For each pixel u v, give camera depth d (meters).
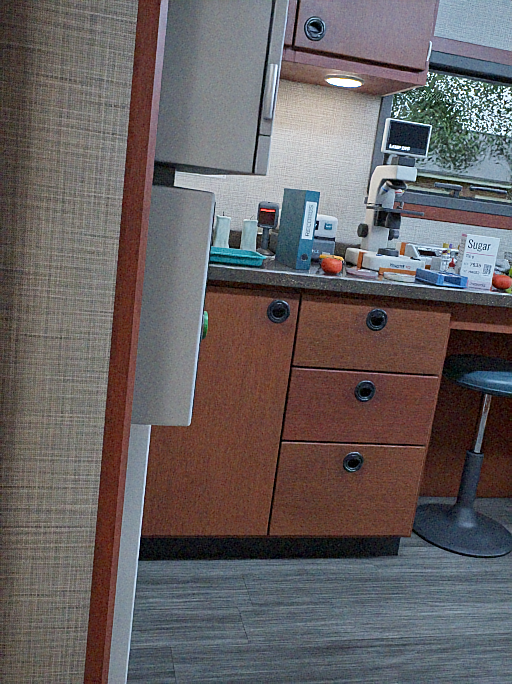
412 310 1.895
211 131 0.575
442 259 2.116
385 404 1.947
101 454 0.569
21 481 0.559
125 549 0.807
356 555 2.143
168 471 1.845
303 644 1.686
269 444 1.894
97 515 0.581
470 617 1.892
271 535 1.988
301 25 1.886
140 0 0.492
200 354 1.786
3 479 0.555
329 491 1.973
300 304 1.823
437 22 2.306
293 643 1.685
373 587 1.980
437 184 2.447
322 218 2.109
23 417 0.547
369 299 1.862
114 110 0.507
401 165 2.022
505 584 2.089
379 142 2.351
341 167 2.350
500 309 1.981
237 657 1.608
